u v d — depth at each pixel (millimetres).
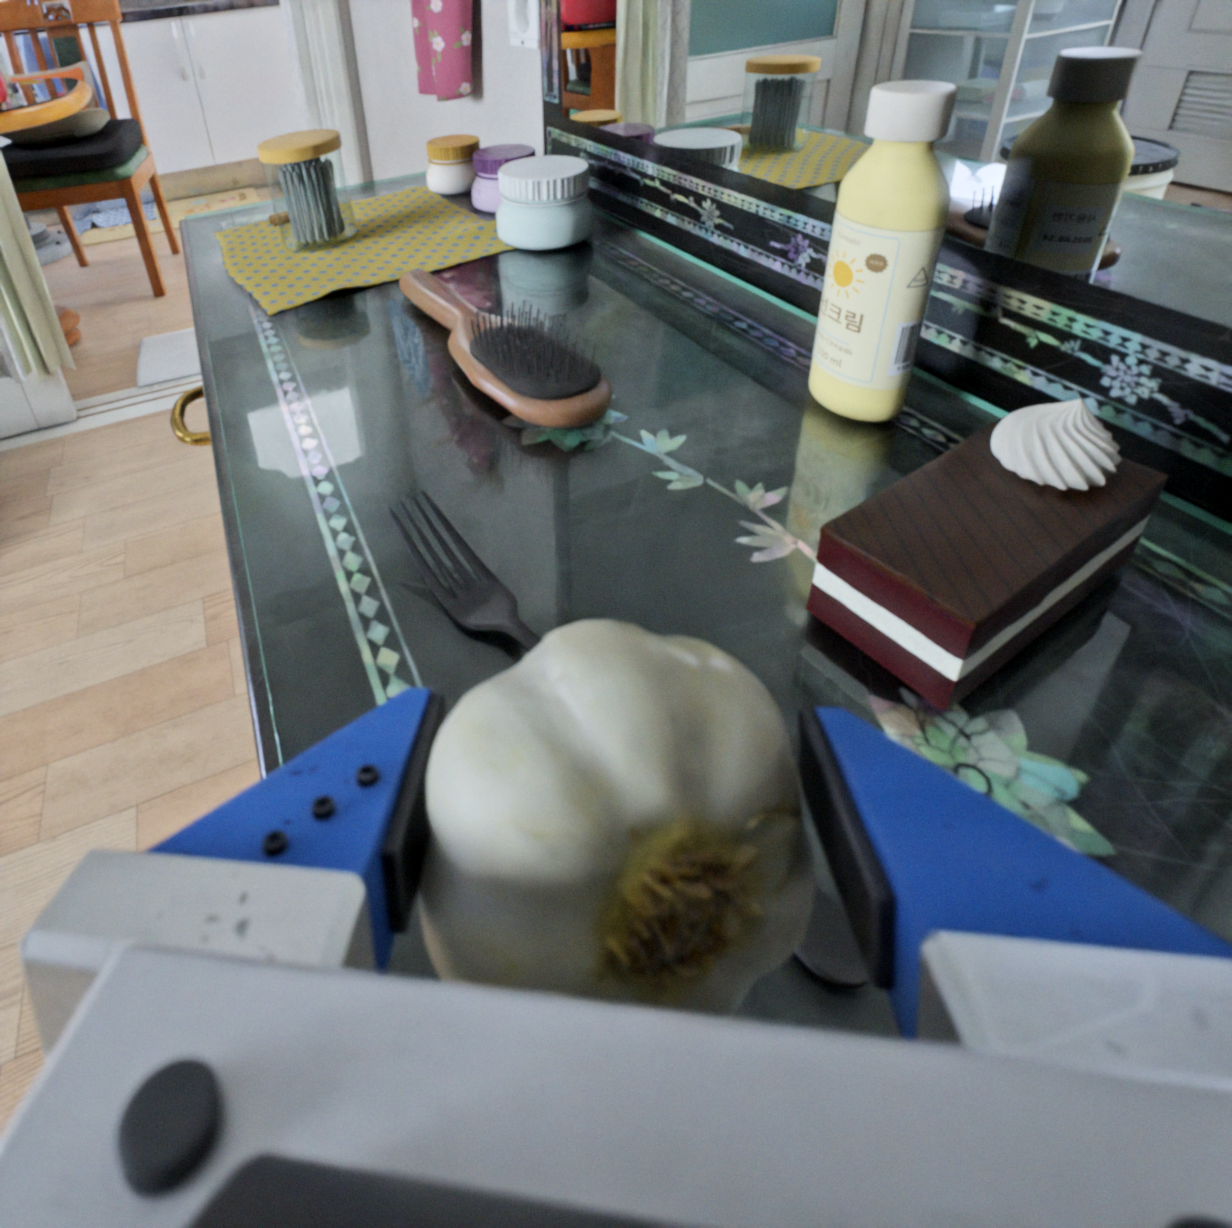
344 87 1680
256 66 3373
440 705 104
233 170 3593
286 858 78
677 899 76
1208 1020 55
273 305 574
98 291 2622
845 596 259
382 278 603
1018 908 66
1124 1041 54
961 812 78
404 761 92
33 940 69
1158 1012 55
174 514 1486
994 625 227
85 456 1701
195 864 75
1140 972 58
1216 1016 55
